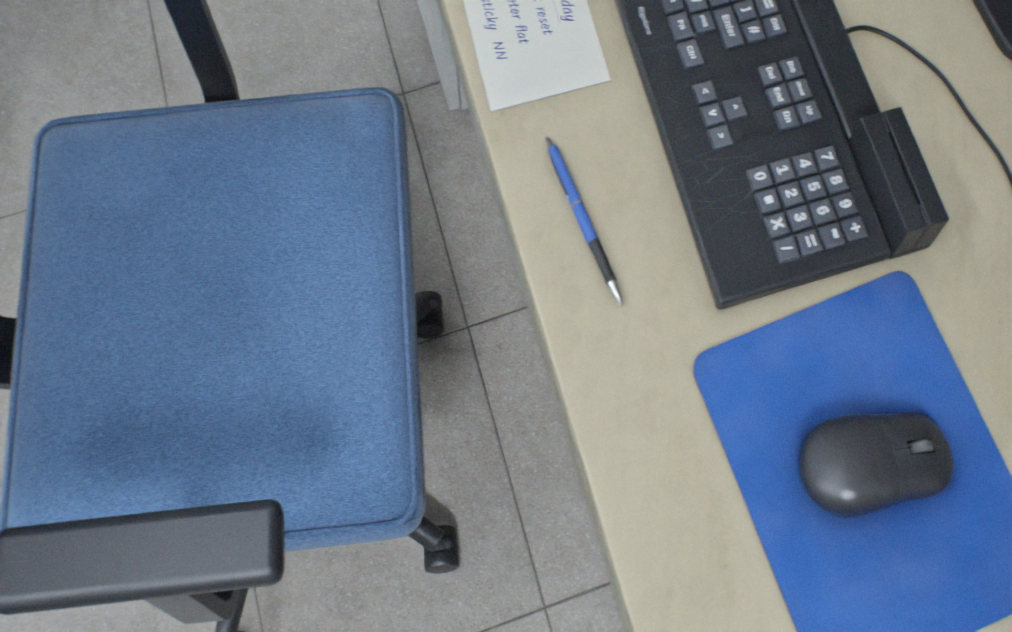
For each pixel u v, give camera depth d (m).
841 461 0.697
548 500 1.486
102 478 1.023
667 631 0.698
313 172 1.132
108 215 1.120
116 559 0.788
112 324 1.078
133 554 0.789
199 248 1.105
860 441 0.700
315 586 1.447
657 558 0.714
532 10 0.871
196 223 1.115
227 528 0.795
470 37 0.863
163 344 1.067
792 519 0.719
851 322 0.769
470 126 1.699
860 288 0.778
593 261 0.792
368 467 1.026
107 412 1.042
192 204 1.122
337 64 1.742
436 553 1.412
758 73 0.828
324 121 1.161
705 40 0.839
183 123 1.161
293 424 1.040
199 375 1.053
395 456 1.033
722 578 0.709
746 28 0.839
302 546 1.021
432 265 1.614
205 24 1.136
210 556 0.788
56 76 1.739
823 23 0.844
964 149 0.823
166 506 1.017
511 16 0.869
